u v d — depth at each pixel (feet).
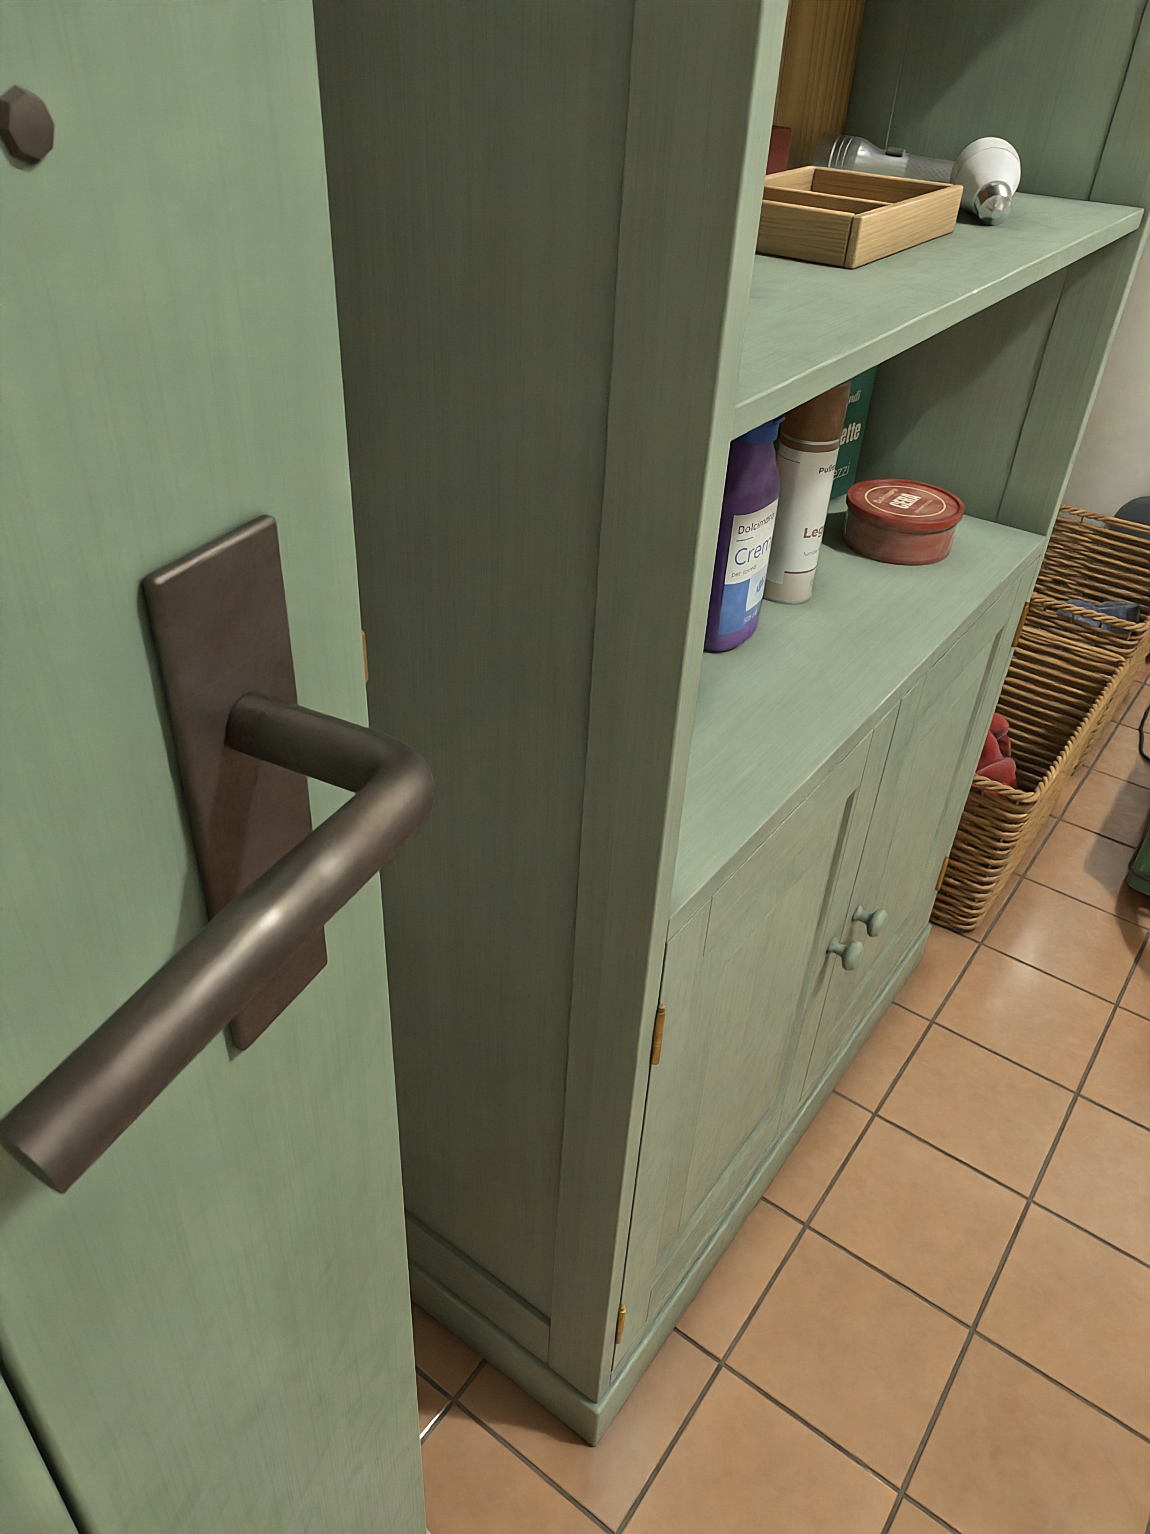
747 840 2.646
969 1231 4.353
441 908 2.833
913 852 4.434
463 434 2.065
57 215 0.684
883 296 2.462
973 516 4.307
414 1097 3.394
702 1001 2.901
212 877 0.993
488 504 2.107
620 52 1.573
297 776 1.066
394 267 1.984
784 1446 3.695
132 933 0.941
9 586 0.729
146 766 0.896
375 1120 1.510
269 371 0.892
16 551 0.726
